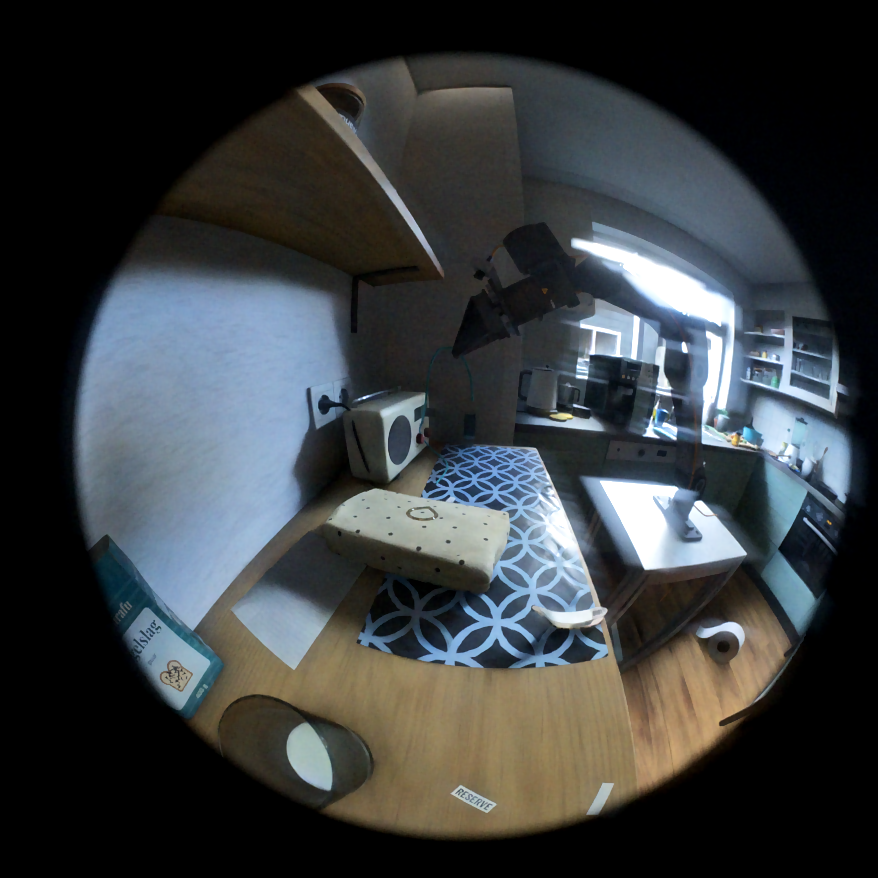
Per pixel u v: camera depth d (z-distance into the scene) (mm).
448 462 544
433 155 367
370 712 94
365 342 532
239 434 212
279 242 179
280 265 208
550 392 1029
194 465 140
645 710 316
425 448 619
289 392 304
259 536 240
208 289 112
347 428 395
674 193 419
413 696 117
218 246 95
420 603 213
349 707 94
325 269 312
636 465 958
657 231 813
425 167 394
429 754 66
